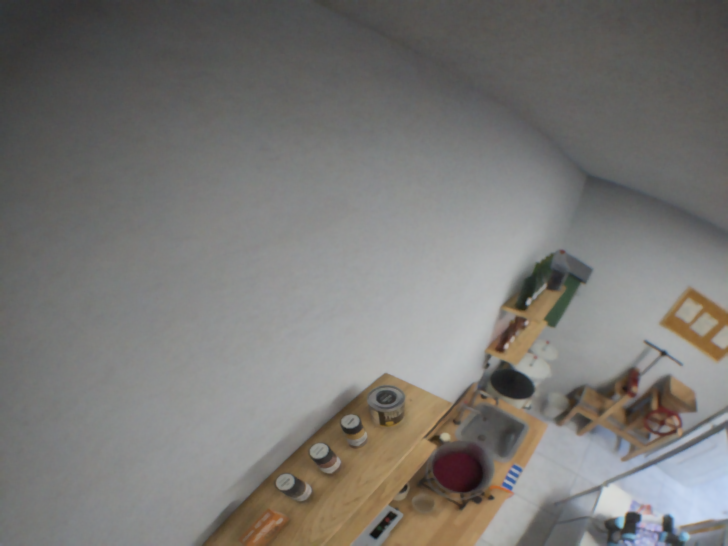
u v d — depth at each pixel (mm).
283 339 345
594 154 363
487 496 1378
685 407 1564
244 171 126
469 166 307
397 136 178
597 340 2028
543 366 2085
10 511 103
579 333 2095
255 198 161
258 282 249
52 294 82
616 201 906
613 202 926
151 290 158
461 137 227
